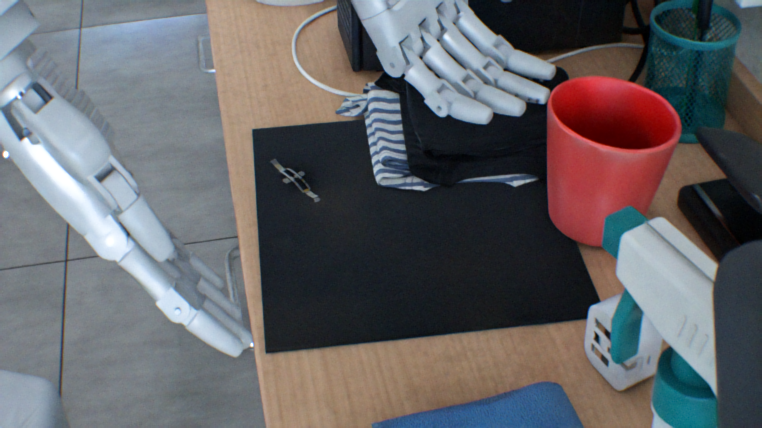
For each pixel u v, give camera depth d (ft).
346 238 2.884
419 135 3.143
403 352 2.567
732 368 0.883
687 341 1.392
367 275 2.766
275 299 2.697
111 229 1.634
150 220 1.492
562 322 2.642
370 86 3.355
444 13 2.260
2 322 6.319
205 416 5.748
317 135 3.270
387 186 3.052
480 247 2.850
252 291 2.740
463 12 2.286
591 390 2.464
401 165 3.100
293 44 3.710
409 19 2.156
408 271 2.777
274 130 3.294
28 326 6.293
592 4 3.592
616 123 2.945
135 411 5.774
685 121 3.290
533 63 2.246
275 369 2.526
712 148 2.787
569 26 3.620
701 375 1.391
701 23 3.100
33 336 6.227
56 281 6.609
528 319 2.633
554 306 2.669
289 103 3.437
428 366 2.530
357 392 2.467
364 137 3.259
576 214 2.797
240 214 2.989
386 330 2.608
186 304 1.690
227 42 3.755
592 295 2.699
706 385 1.424
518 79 2.220
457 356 2.555
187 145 7.764
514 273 2.767
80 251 6.836
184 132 7.897
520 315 2.645
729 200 2.933
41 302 6.458
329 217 2.955
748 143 2.873
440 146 3.123
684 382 1.433
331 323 2.628
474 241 2.870
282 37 3.778
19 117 1.523
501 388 2.473
